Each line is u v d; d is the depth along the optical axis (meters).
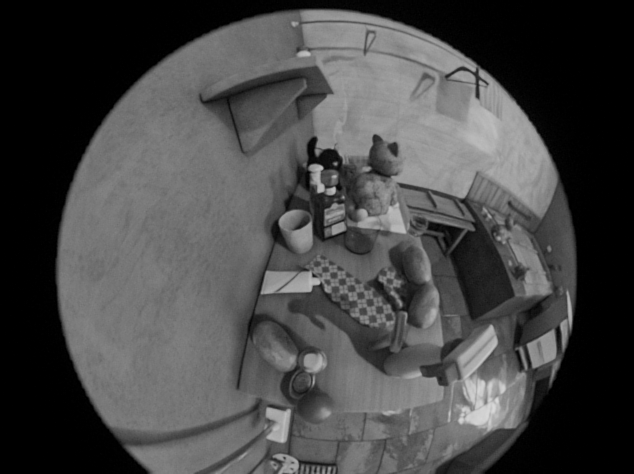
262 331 0.263
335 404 0.231
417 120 0.619
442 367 0.088
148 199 0.090
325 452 0.574
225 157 0.194
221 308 0.236
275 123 0.328
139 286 0.092
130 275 0.080
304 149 0.684
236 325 0.280
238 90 0.111
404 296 0.331
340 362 0.275
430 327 0.288
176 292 0.145
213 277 0.216
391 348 0.151
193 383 0.147
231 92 0.108
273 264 0.408
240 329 0.293
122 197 0.056
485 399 0.491
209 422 0.148
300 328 0.317
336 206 0.356
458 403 0.585
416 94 0.447
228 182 0.220
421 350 0.179
